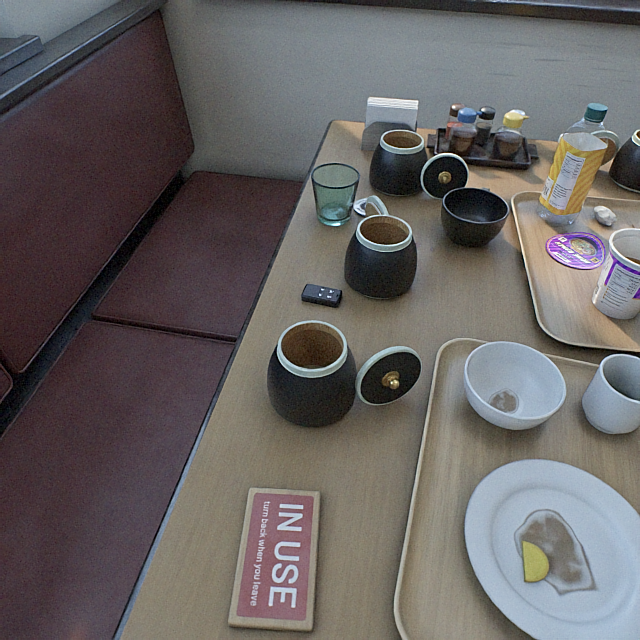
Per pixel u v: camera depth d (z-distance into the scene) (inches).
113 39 44.69
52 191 38.55
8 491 33.72
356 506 21.82
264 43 52.74
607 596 18.90
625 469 22.91
